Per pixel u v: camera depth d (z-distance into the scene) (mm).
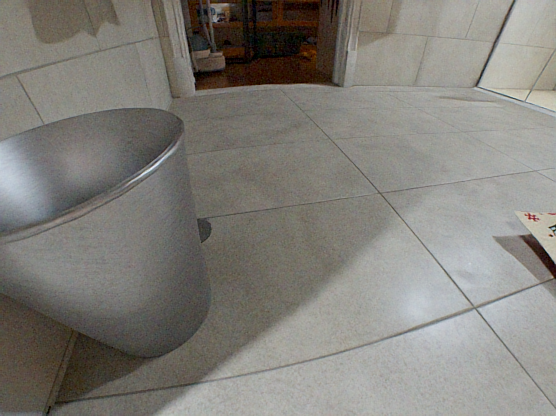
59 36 338
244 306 342
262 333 310
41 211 240
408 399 241
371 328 309
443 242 423
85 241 128
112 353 284
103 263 145
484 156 694
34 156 226
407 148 726
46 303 148
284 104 1066
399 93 1282
